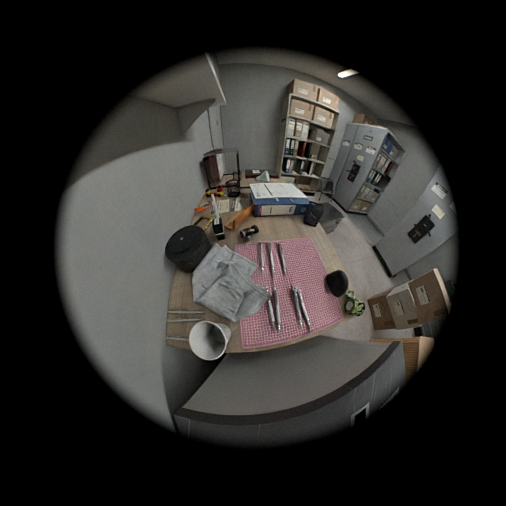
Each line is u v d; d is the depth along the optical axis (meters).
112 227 0.109
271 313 0.259
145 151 0.149
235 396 0.087
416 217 0.475
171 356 0.187
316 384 0.089
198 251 0.296
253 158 1.775
